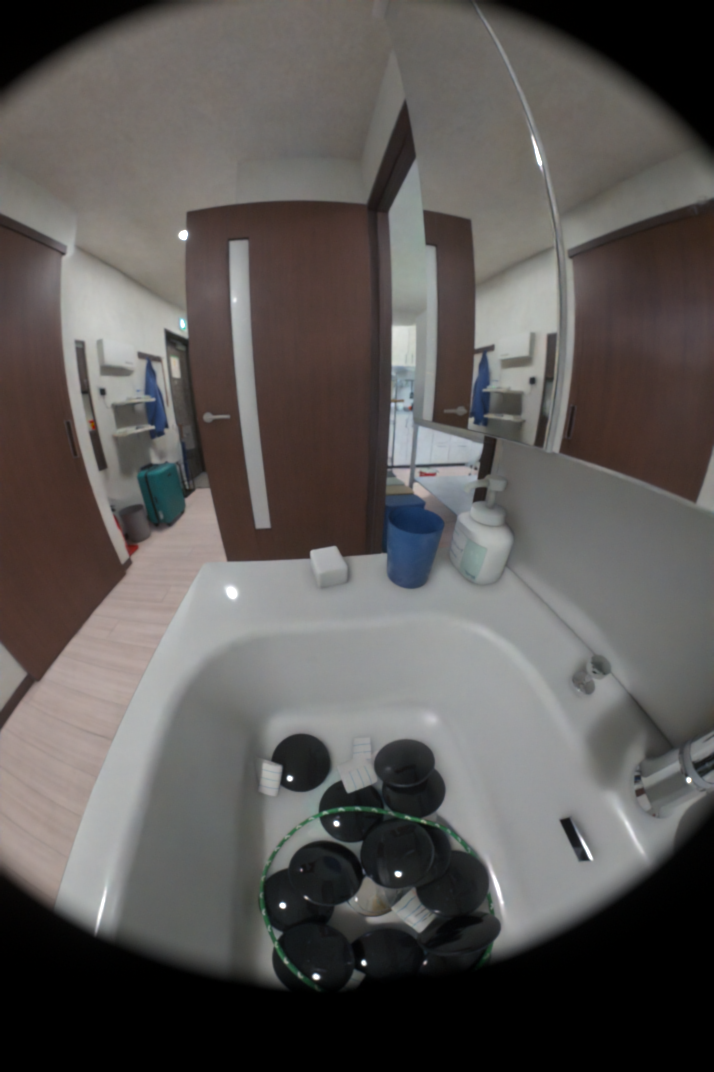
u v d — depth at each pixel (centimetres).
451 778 16.3
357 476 124.2
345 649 24.8
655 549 11.3
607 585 15.6
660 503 11.1
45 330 72.5
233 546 131.4
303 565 34.3
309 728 23.8
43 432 80.8
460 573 30.4
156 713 14.2
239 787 15.6
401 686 25.6
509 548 25.8
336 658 24.8
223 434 109.6
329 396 108.8
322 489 124.8
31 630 62.2
